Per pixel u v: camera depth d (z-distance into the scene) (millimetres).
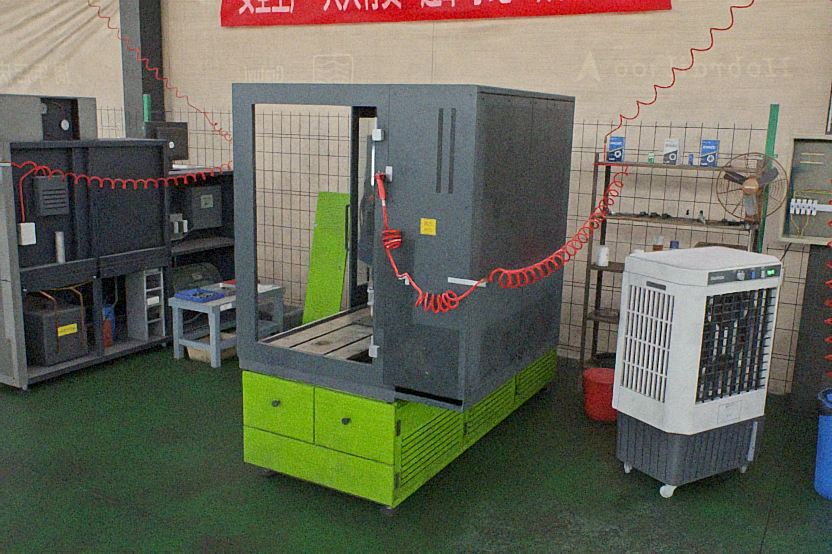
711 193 4936
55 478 3841
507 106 3230
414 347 3281
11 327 4805
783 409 5020
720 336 3674
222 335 6064
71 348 5281
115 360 5669
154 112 7621
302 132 6954
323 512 3587
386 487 3475
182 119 7626
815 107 4982
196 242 6317
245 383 3788
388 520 3533
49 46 8340
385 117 3167
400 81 6389
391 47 6375
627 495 3838
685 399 3667
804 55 4963
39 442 4246
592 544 3382
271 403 3727
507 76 5936
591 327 5948
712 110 5281
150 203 5655
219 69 7291
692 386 3648
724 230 5367
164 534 3361
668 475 3758
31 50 8496
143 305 5740
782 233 4838
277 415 3721
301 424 3657
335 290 6273
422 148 3109
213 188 6355
